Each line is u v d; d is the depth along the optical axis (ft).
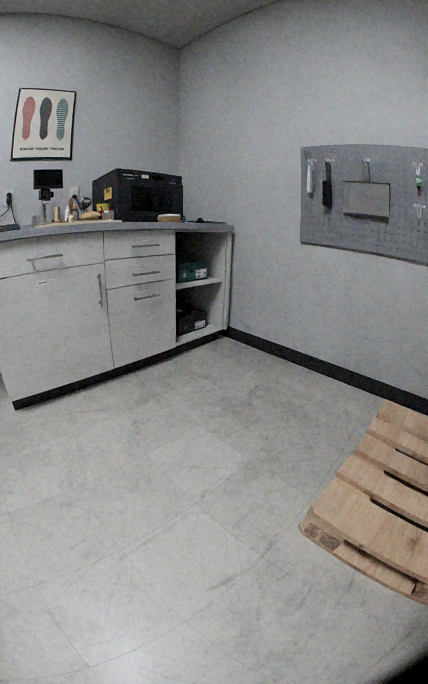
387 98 2.382
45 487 2.428
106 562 1.650
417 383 3.306
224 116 5.252
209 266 6.481
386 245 3.399
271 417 3.833
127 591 1.369
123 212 4.616
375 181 3.214
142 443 3.356
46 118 4.179
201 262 5.937
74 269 3.757
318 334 4.910
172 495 2.534
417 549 0.916
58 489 2.441
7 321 3.231
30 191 4.631
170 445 3.334
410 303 3.293
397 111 2.367
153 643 0.848
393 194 3.033
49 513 2.088
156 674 0.510
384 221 3.314
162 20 3.869
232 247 6.209
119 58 4.559
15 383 3.483
